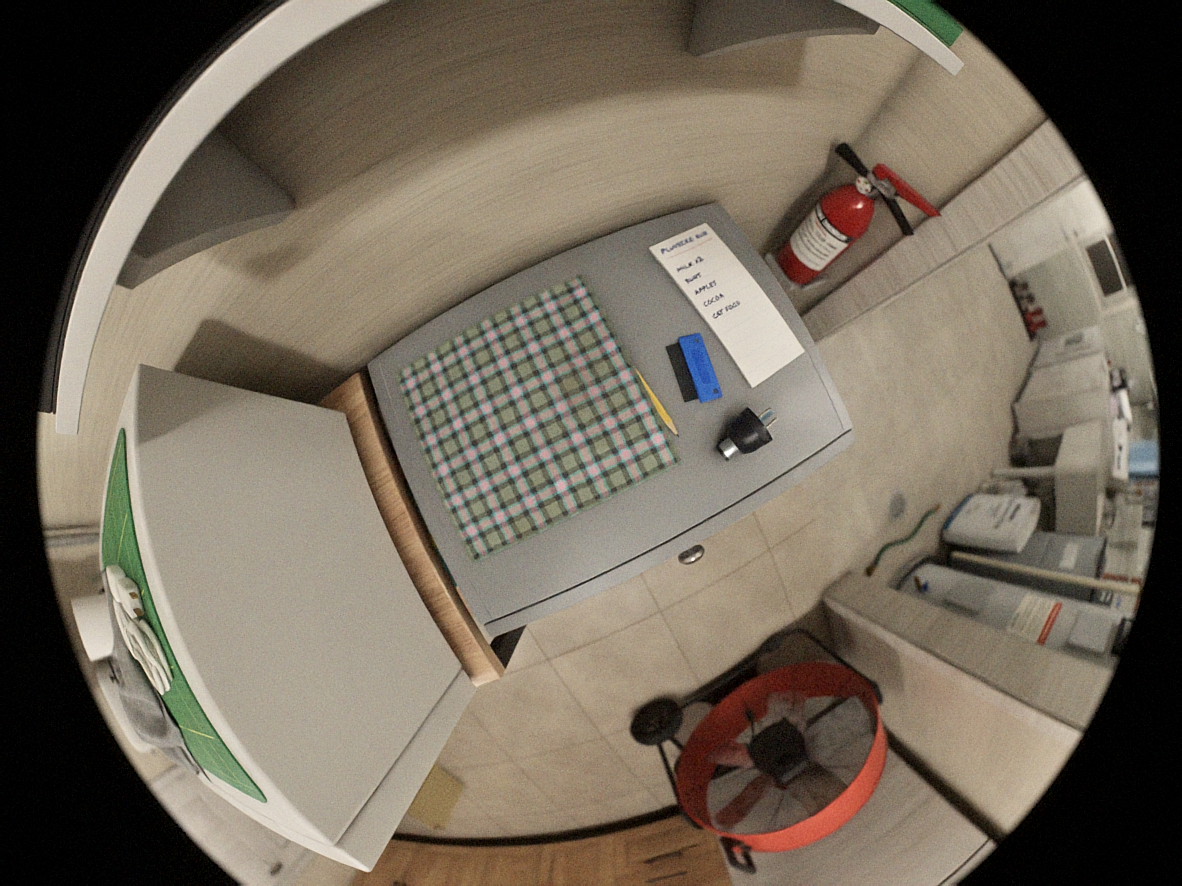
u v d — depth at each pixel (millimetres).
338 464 292
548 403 352
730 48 109
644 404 348
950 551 1106
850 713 595
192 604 82
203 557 104
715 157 288
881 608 812
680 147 260
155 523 73
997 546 737
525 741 1097
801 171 346
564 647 1119
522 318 356
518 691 1110
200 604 88
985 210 144
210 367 182
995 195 114
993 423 1145
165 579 68
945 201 202
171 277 81
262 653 117
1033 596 404
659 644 1118
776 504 1138
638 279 359
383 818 106
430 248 267
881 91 149
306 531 213
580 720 1103
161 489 83
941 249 251
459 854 874
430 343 357
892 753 607
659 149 257
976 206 154
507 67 121
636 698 1107
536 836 1058
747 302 353
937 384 1156
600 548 346
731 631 1118
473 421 350
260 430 195
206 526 115
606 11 89
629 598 1126
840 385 1156
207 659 74
